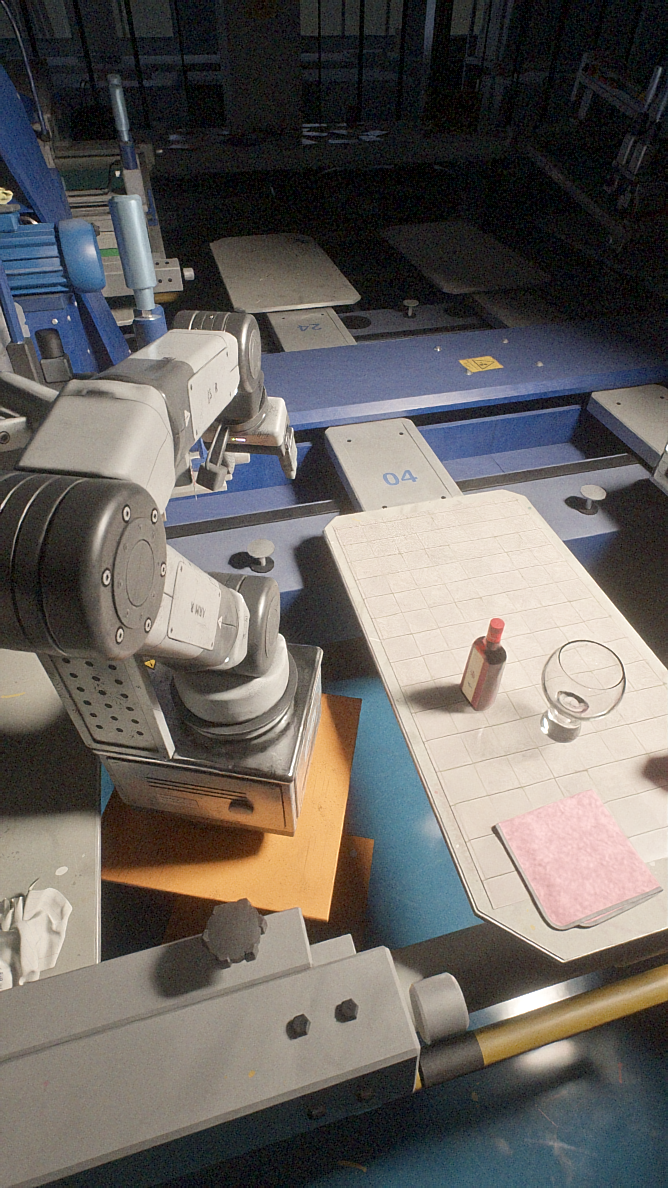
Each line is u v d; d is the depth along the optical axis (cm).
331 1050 34.7
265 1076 33.8
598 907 71.9
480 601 108.7
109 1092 33.5
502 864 76.1
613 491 147.2
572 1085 127.6
